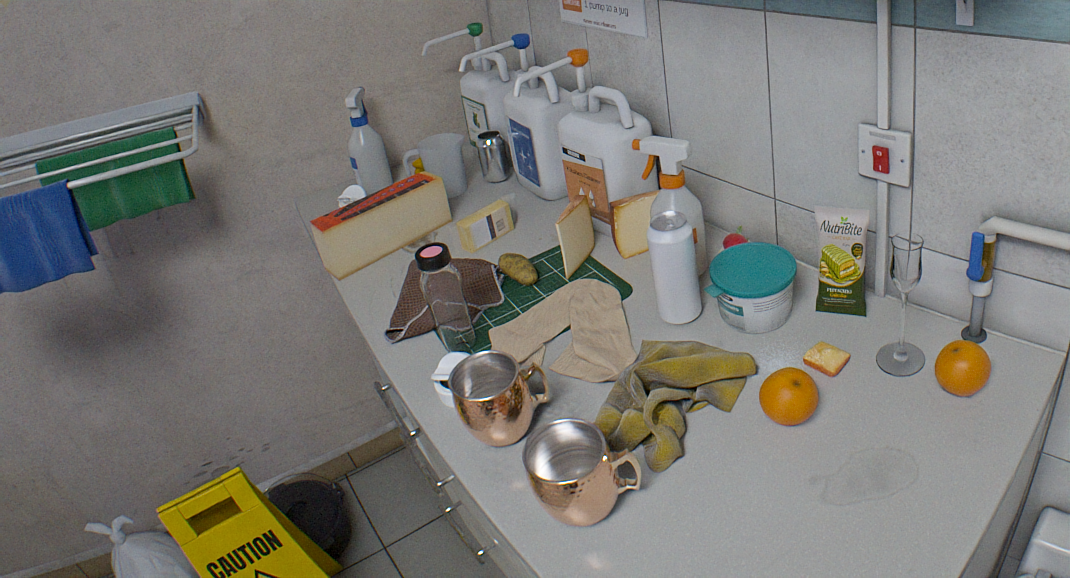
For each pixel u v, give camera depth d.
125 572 0.492
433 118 1.431
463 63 1.130
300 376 1.109
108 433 0.686
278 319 1.084
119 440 0.703
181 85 0.939
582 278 0.908
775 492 0.514
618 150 0.998
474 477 0.511
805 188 0.911
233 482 0.621
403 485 1.165
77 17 0.755
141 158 0.754
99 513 0.593
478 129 1.342
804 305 0.834
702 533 0.464
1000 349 0.698
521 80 0.973
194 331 0.915
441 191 1.062
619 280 0.904
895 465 0.537
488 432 0.537
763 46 0.913
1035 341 0.696
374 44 1.299
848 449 0.566
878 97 0.782
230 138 1.026
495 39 1.533
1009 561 0.764
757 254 0.844
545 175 1.161
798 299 0.849
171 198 0.791
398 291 0.843
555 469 0.515
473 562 0.976
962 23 0.697
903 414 0.610
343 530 0.937
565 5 1.258
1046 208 0.665
